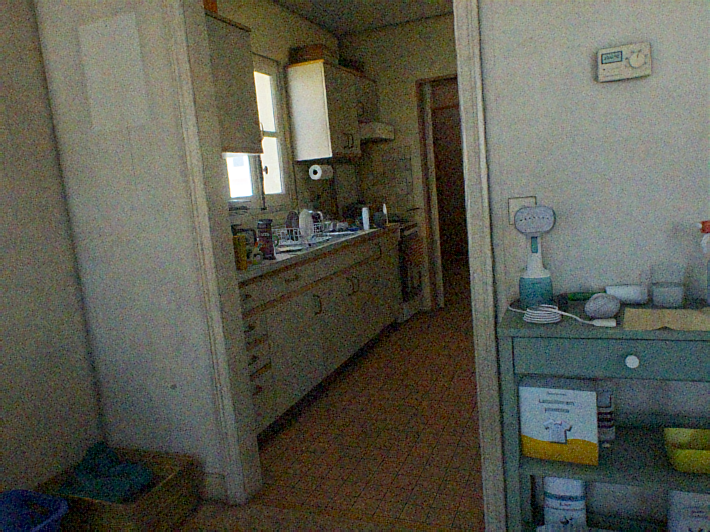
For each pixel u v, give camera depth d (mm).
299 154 4186
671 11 1428
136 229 2219
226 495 2256
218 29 2832
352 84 4514
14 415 2095
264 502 2230
